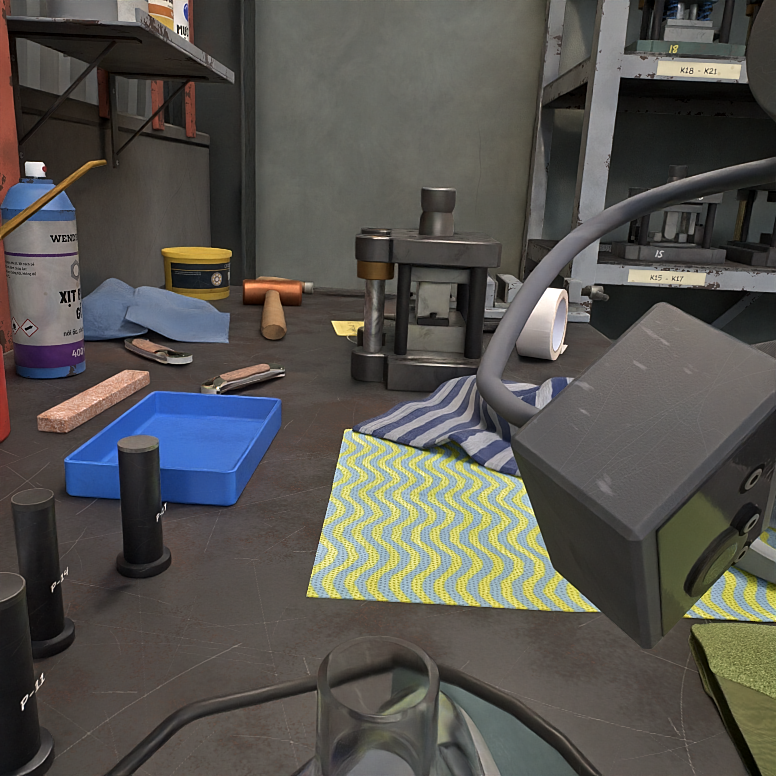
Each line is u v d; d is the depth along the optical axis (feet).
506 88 6.583
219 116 6.436
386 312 3.807
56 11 2.850
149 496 1.185
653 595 0.477
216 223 6.692
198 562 1.262
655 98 6.341
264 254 7.027
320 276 7.077
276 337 3.002
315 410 2.128
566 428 0.452
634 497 0.412
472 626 1.117
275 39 6.501
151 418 1.935
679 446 0.421
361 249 2.356
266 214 6.923
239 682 0.968
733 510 0.484
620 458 0.429
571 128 6.668
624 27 4.437
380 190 6.845
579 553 0.511
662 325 0.475
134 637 1.051
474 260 2.340
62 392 2.179
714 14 6.390
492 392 0.650
